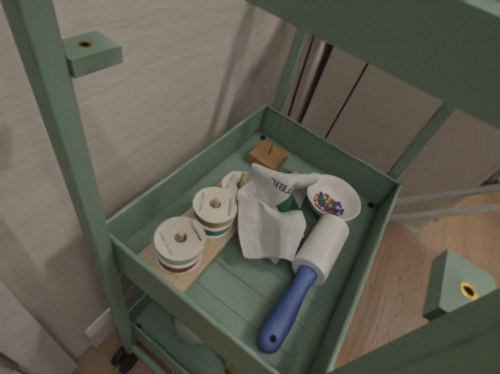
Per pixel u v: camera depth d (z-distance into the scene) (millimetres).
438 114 445
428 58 66
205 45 440
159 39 359
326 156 586
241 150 592
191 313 322
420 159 1001
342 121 1079
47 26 159
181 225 392
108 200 446
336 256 435
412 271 1044
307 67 931
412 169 1034
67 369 614
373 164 1104
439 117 446
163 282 320
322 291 434
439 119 448
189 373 529
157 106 424
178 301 324
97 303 598
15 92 255
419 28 64
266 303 403
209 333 326
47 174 329
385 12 66
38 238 369
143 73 367
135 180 477
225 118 633
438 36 63
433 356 119
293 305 373
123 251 334
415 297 977
